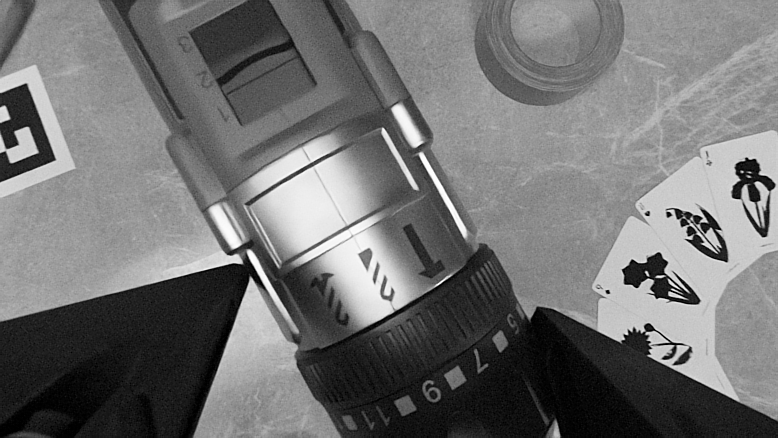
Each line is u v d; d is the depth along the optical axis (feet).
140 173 1.007
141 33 0.279
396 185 0.275
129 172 1.006
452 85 1.037
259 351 0.992
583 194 1.030
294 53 0.276
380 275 0.273
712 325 1.019
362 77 0.283
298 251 0.269
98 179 1.003
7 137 1.002
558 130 1.037
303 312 0.289
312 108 0.274
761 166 1.042
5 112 1.006
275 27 0.268
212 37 0.276
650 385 0.250
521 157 1.031
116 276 0.992
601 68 0.948
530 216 1.024
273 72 0.276
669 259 1.025
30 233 0.993
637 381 0.252
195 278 0.291
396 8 1.043
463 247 0.312
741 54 1.059
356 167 0.270
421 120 0.294
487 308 0.291
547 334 0.328
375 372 0.273
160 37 0.274
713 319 1.020
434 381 0.271
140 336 0.211
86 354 0.190
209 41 0.276
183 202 1.005
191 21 0.274
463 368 0.274
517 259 1.018
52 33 1.019
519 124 1.036
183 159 0.285
